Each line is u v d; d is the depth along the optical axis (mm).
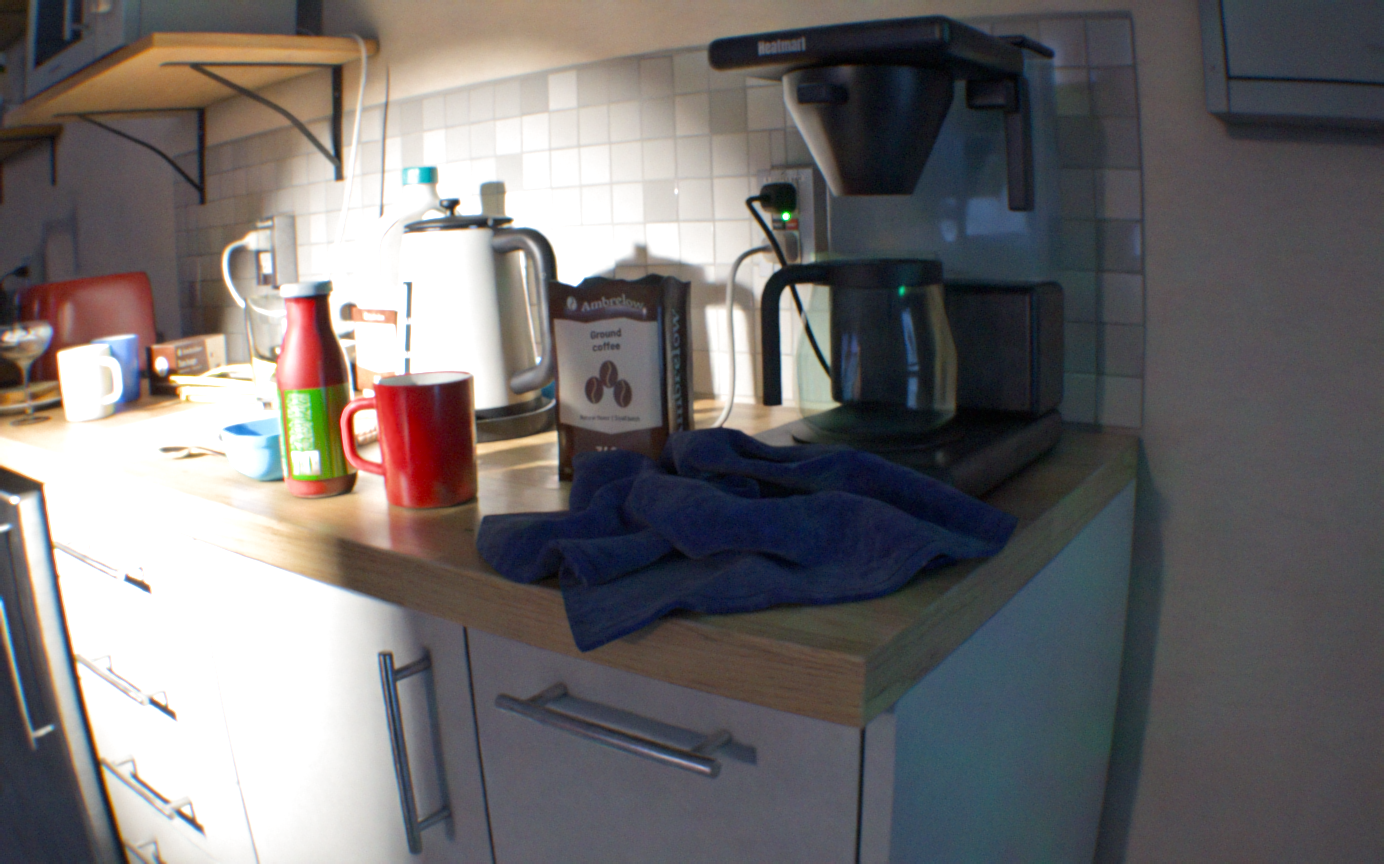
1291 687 945
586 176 1364
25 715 1293
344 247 1679
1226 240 927
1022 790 791
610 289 872
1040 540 749
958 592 622
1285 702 950
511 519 779
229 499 889
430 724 810
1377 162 817
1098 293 1013
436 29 1487
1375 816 893
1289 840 957
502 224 1103
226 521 870
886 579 618
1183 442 987
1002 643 701
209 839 1137
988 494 818
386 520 812
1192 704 1015
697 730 650
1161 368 989
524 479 931
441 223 1076
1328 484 900
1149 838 1059
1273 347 916
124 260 2188
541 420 1133
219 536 882
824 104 741
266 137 1773
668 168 1289
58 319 1620
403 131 1555
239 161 1835
